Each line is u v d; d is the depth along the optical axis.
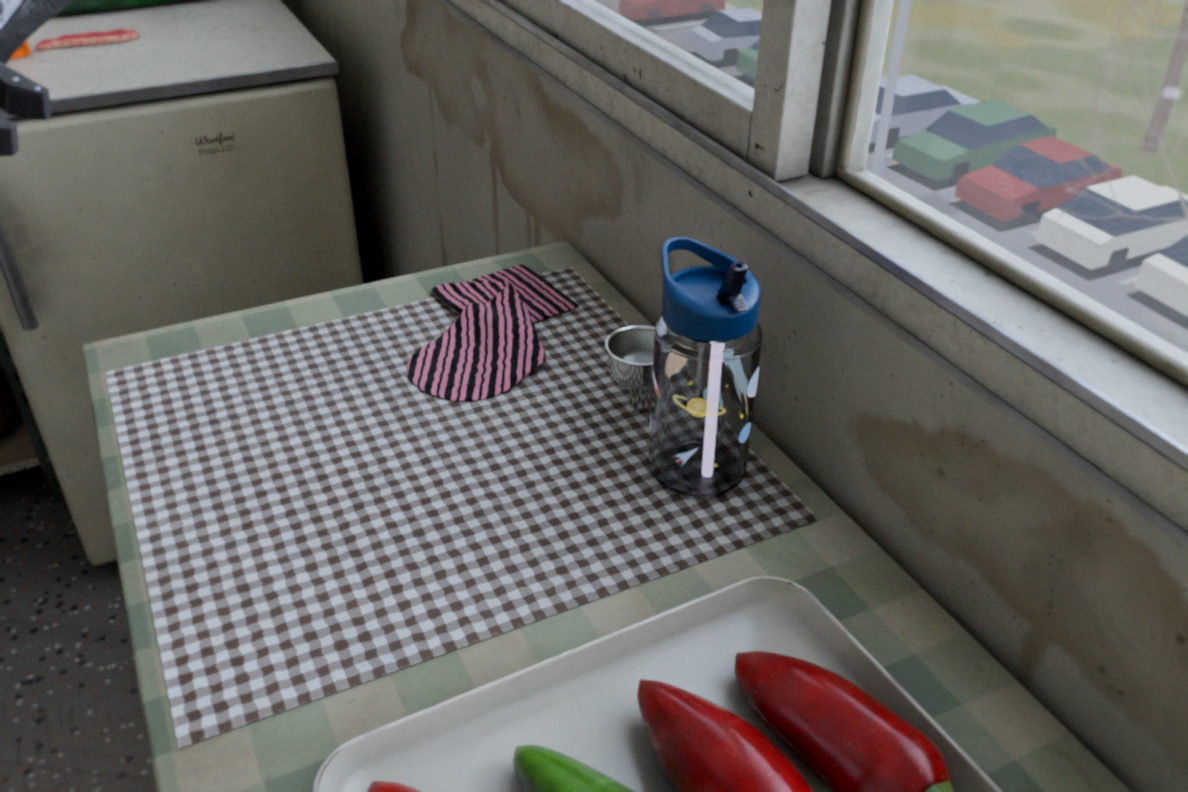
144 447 0.764
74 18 1.702
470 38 1.180
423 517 0.702
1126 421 0.506
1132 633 0.526
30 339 1.549
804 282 0.708
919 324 0.625
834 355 0.698
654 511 0.711
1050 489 0.551
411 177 1.562
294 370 0.848
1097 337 0.578
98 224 1.506
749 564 0.671
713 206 0.791
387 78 1.544
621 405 0.810
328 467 0.746
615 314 0.922
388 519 0.701
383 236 1.831
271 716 0.572
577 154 0.994
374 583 0.653
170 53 1.556
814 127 0.743
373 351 0.872
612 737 0.559
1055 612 0.571
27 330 1.481
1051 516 0.556
